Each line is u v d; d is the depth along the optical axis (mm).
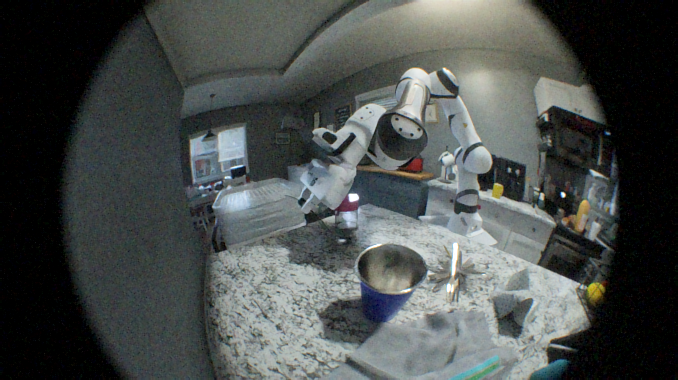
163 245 98
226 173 2878
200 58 81
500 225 622
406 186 1478
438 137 1377
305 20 99
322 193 275
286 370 90
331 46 1140
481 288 162
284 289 238
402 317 171
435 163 1511
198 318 106
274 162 3630
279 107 3235
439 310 162
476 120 912
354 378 84
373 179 1823
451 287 198
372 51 1228
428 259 289
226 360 71
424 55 976
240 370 66
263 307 192
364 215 540
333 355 122
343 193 277
